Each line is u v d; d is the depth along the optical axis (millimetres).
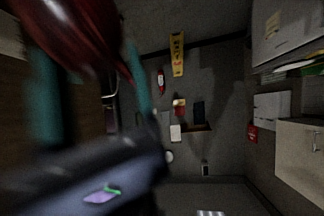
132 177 65
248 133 1691
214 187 1958
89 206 56
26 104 329
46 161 55
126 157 66
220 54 1767
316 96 856
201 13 1226
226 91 1815
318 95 843
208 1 1087
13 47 311
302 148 803
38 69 70
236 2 1145
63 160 57
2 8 295
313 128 729
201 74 1855
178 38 1511
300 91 968
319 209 892
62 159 57
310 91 892
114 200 60
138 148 70
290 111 1058
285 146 932
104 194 59
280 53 698
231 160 1932
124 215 57
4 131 284
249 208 1521
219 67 1792
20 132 313
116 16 76
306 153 780
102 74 88
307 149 772
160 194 1973
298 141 827
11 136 295
